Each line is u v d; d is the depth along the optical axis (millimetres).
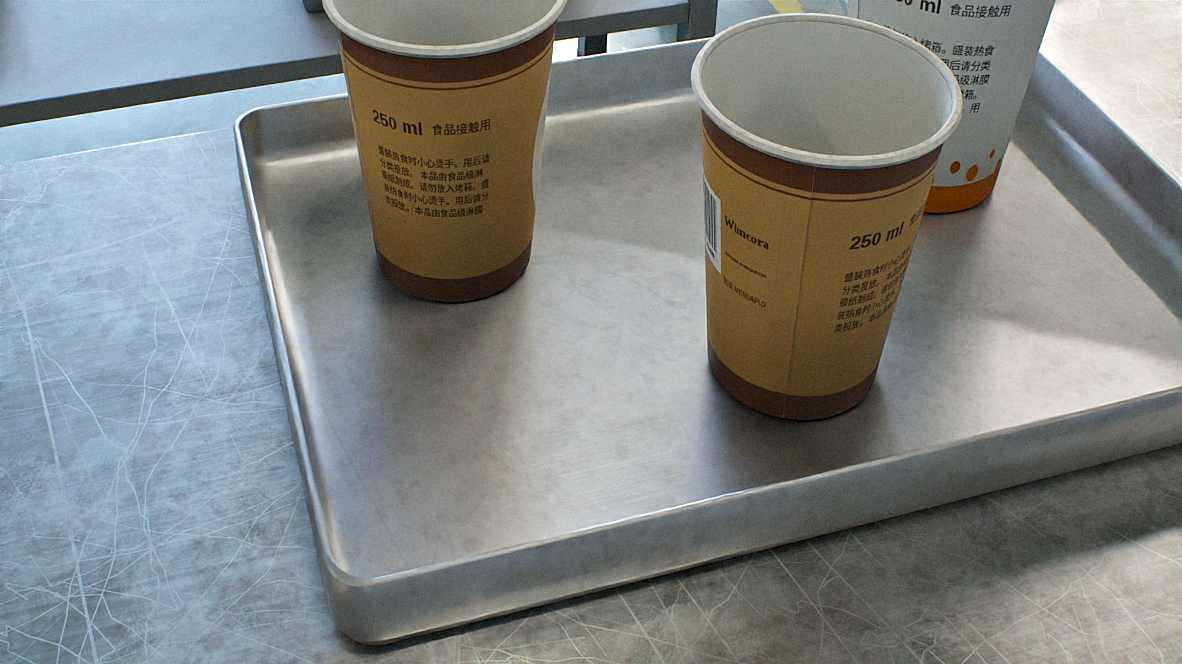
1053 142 570
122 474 428
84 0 1767
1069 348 475
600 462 431
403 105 437
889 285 421
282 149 546
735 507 391
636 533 385
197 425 444
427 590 371
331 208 527
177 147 562
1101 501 427
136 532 410
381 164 458
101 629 384
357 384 455
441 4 491
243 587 396
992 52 487
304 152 549
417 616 376
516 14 485
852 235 399
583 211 528
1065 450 424
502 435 439
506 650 382
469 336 474
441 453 433
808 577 403
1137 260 513
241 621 387
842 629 389
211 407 450
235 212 529
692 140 566
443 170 450
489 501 418
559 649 383
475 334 474
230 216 527
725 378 452
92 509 417
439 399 450
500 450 434
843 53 443
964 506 425
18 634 382
